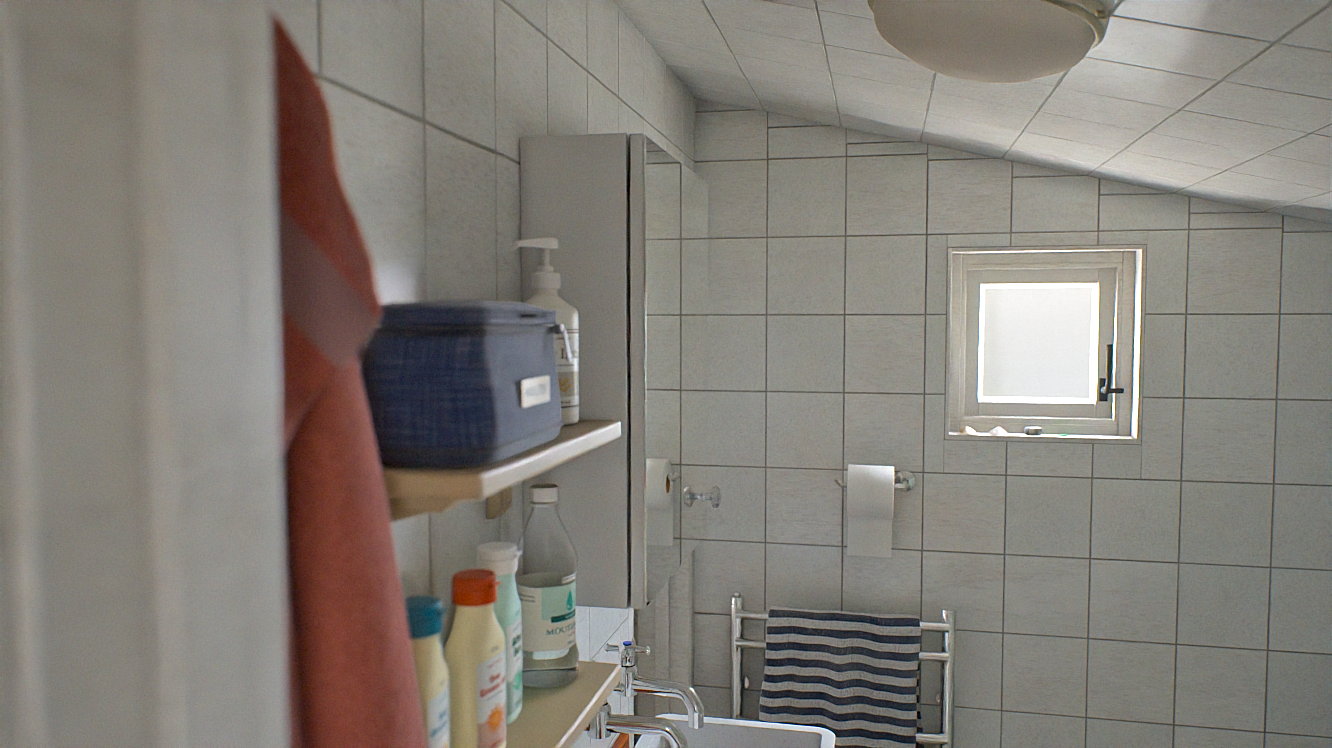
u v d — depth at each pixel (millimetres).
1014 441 2126
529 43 1189
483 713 853
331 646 534
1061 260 2131
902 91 1701
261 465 377
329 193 525
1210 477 2043
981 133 1890
